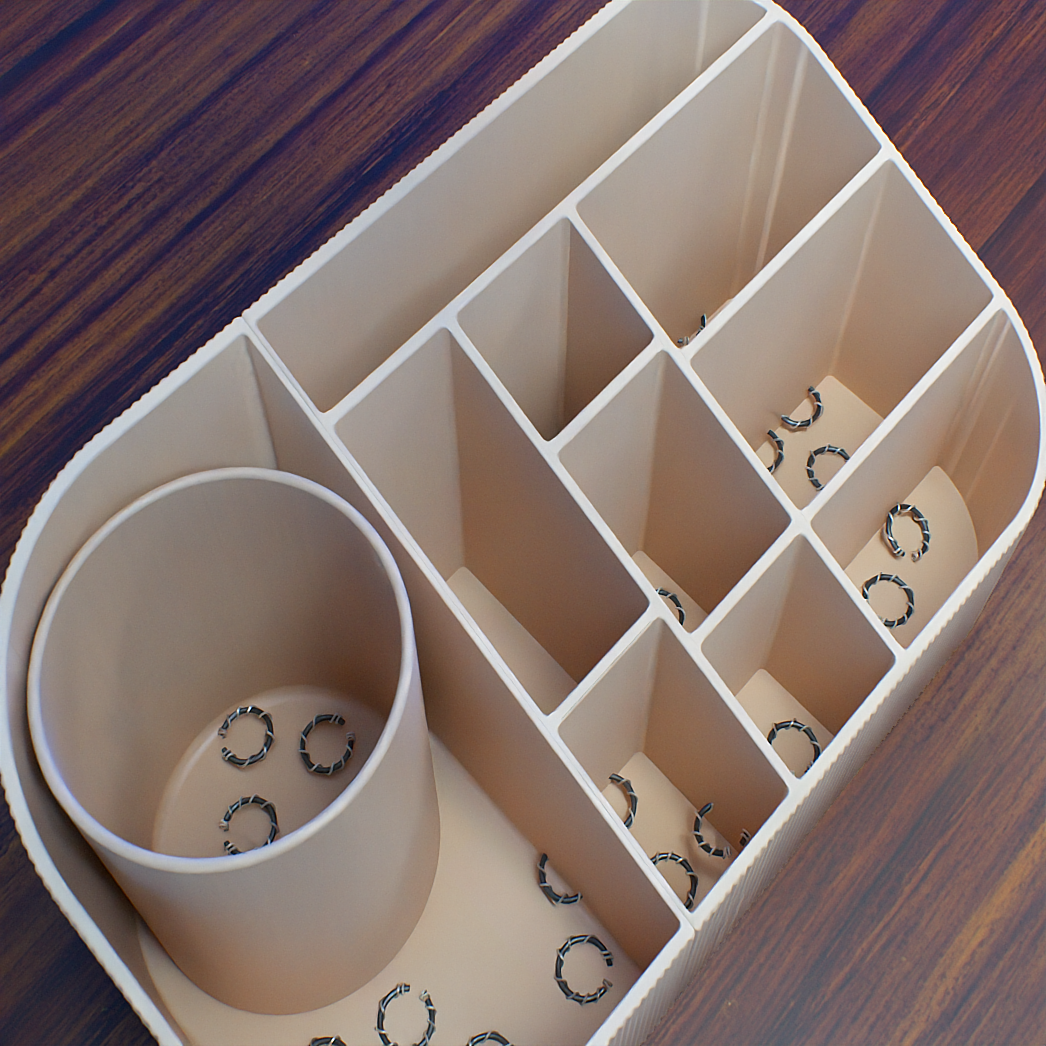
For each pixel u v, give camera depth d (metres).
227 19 0.736
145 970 0.496
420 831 0.465
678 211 0.546
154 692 0.494
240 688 0.538
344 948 0.459
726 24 0.527
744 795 0.486
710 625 0.458
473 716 0.486
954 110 0.699
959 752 0.543
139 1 0.743
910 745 0.545
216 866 0.374
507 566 0.541
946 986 0.503
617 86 0.529
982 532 0.575
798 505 0.591
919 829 0.529
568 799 0.453
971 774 0.539
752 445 0.594
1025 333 0.517
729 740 0.469
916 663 0.480
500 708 0.455
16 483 0.606
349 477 0.439
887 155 0.518
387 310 0.494
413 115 0.703
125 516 0.425
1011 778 0.538
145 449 0.433
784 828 0.456
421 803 0.456
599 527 0.455
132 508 0.426
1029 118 0.695
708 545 0.533
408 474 0.497
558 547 0.489
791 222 0.583
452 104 0.706
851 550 0.564
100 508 0.432
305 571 0.474
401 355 0.450
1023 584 0.576
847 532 0.537
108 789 0.466
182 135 0.699
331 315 0.469
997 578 0.526
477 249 0.518
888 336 0.577
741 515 0.501
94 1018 0.502
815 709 0.542
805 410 0.613
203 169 0.688
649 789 0.534
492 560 0.550
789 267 0.503
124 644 0.461
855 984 0.504
